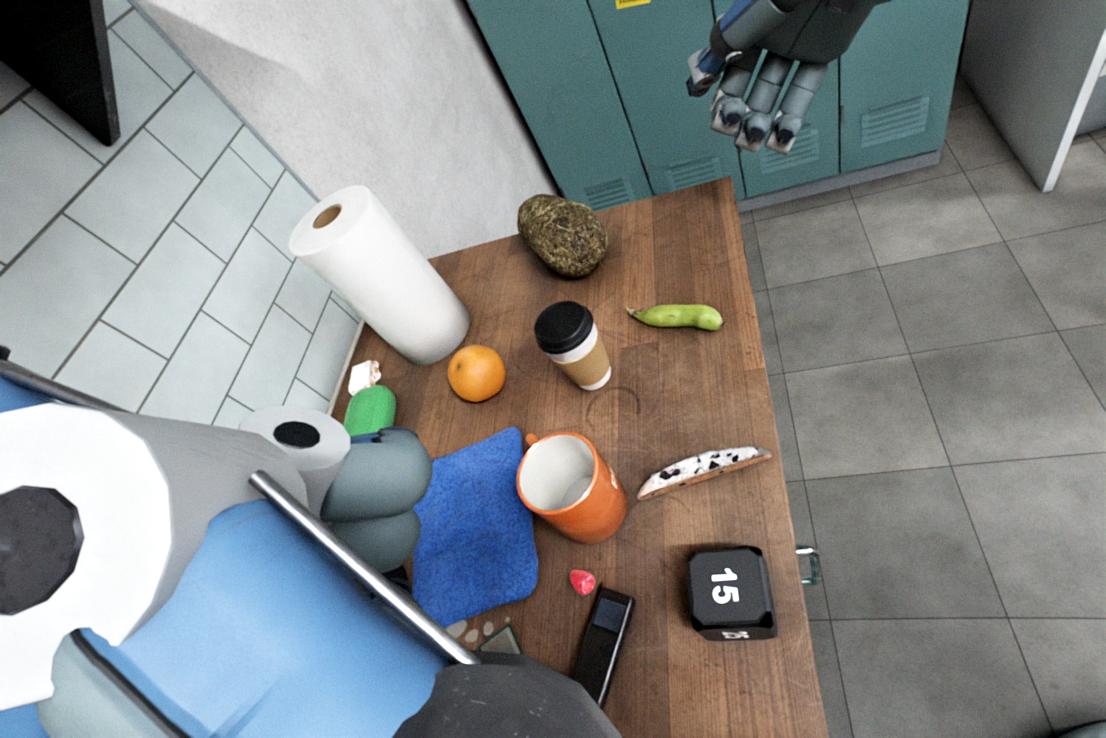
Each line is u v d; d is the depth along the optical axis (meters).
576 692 0.065
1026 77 1.565
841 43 0.513
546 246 0.703
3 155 0.493
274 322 0.732
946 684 1.059
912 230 1.679
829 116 1.657
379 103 1.056
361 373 0.788
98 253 0.547
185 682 0.052
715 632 0.411
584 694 0.066
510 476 0.597
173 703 0.051
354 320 0.880
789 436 1.456
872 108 1.626
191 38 0.697
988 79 1.781
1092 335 1.318
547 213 0.708
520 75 1.606
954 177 1.733
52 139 0.529
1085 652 1.016
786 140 0.547
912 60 1.511
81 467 0.055
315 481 0.123
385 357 0.821
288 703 0.054
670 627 0.466
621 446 0.584
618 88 1.623
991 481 1.223
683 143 1.760
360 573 0.066
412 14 1.232
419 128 1.180
